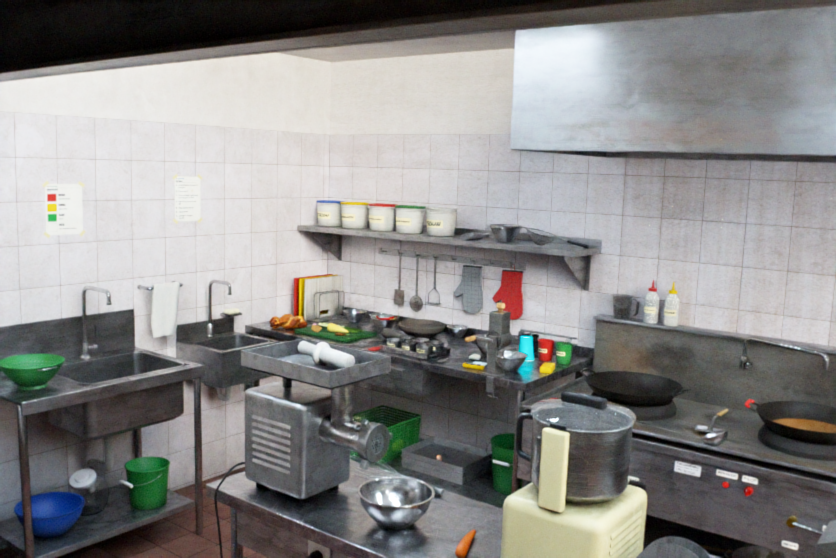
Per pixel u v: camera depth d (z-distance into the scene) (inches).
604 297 161.53
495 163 173.96
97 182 153.30
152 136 161.82
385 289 196.19
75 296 152.31
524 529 70.60
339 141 200.69
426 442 177.72
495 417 180.26
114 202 156.71
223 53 27.60
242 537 95.73
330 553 86.40
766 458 114.01
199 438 152.20
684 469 121.94
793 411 128.78
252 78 180.83
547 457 68.50
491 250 176.71
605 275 160.94
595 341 160.22
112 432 139.38
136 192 160.38
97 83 151.02
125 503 151.38
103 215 155.13
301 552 89.57
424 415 192.57
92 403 135.81
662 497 124.55
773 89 102.08
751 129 104.25
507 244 160.56
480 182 176.75
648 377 145.39
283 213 192.94
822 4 16.76
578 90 118.58
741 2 17.00
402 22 21.49
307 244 200.57
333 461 91.58
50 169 145.46
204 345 173.82
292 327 182.82
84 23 33.37
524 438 138.92
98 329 156.73
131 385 137.90
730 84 105.29
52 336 149.16
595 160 159.86
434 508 89.64
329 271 207.01
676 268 151.97
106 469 151.49
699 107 108.08
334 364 90.46
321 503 90.00
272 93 186.05
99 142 152.65
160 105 162.63
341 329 176.92
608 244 159.92
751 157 137.51
